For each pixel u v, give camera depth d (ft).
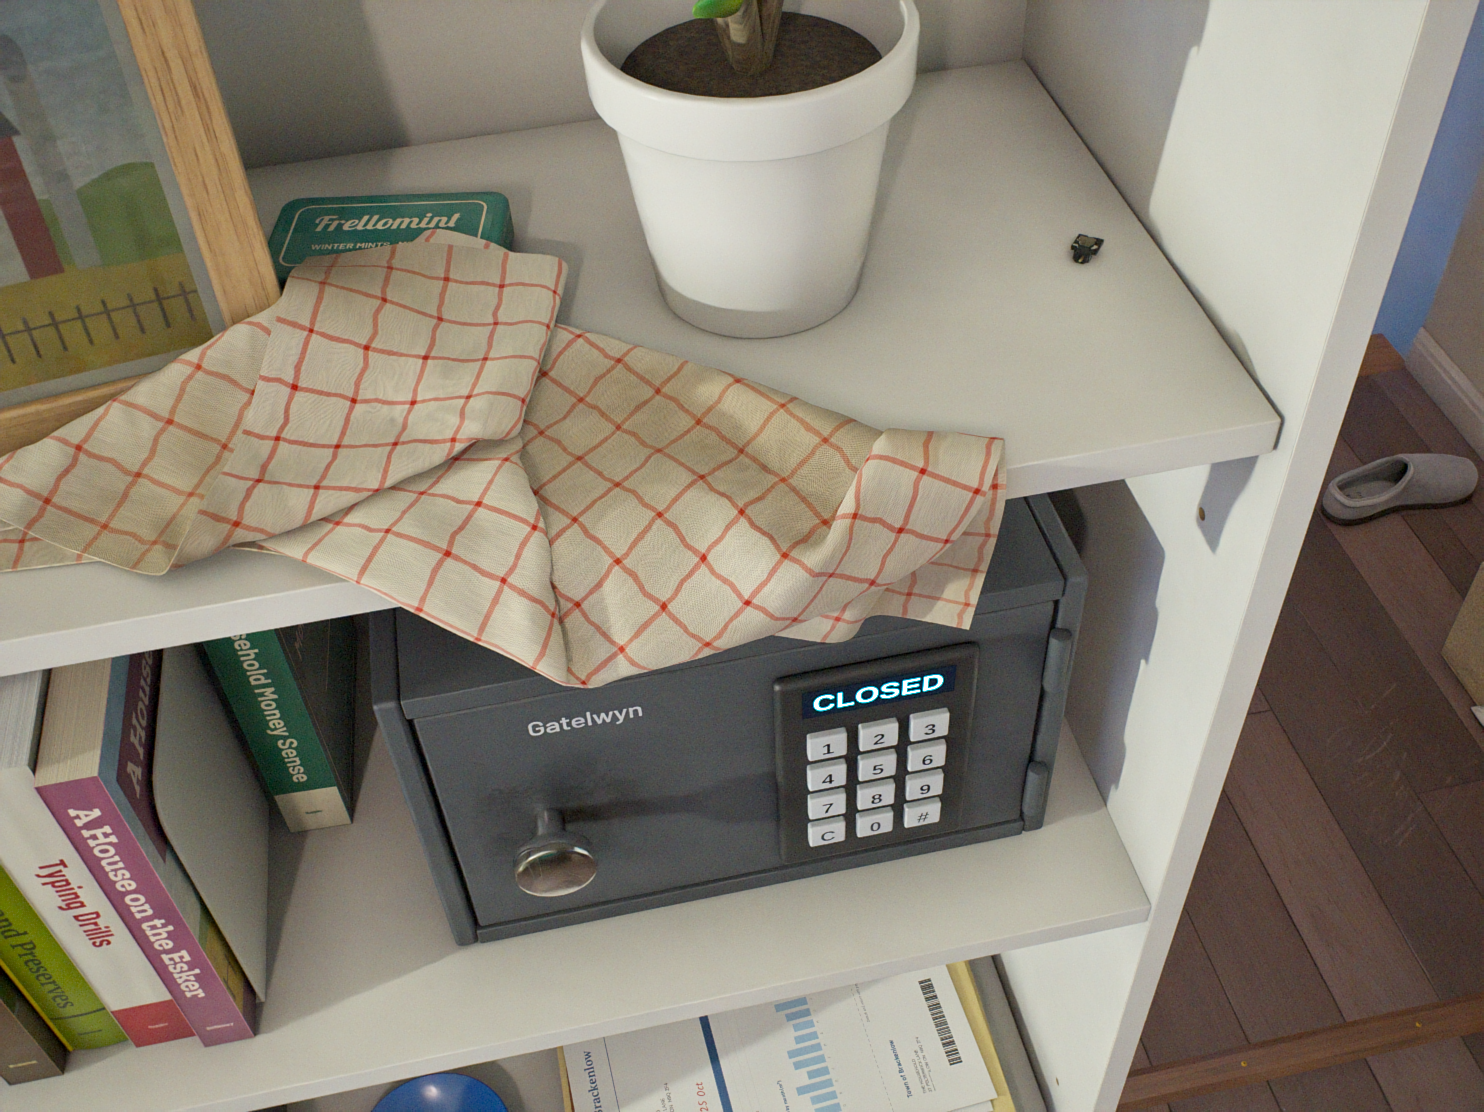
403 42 2.157
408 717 2.020
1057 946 3.074
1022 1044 3.480
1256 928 6.343
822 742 2.192
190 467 1.696
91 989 2.254
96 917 2.100
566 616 1.647
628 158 1.762
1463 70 10.517
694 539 1.638
